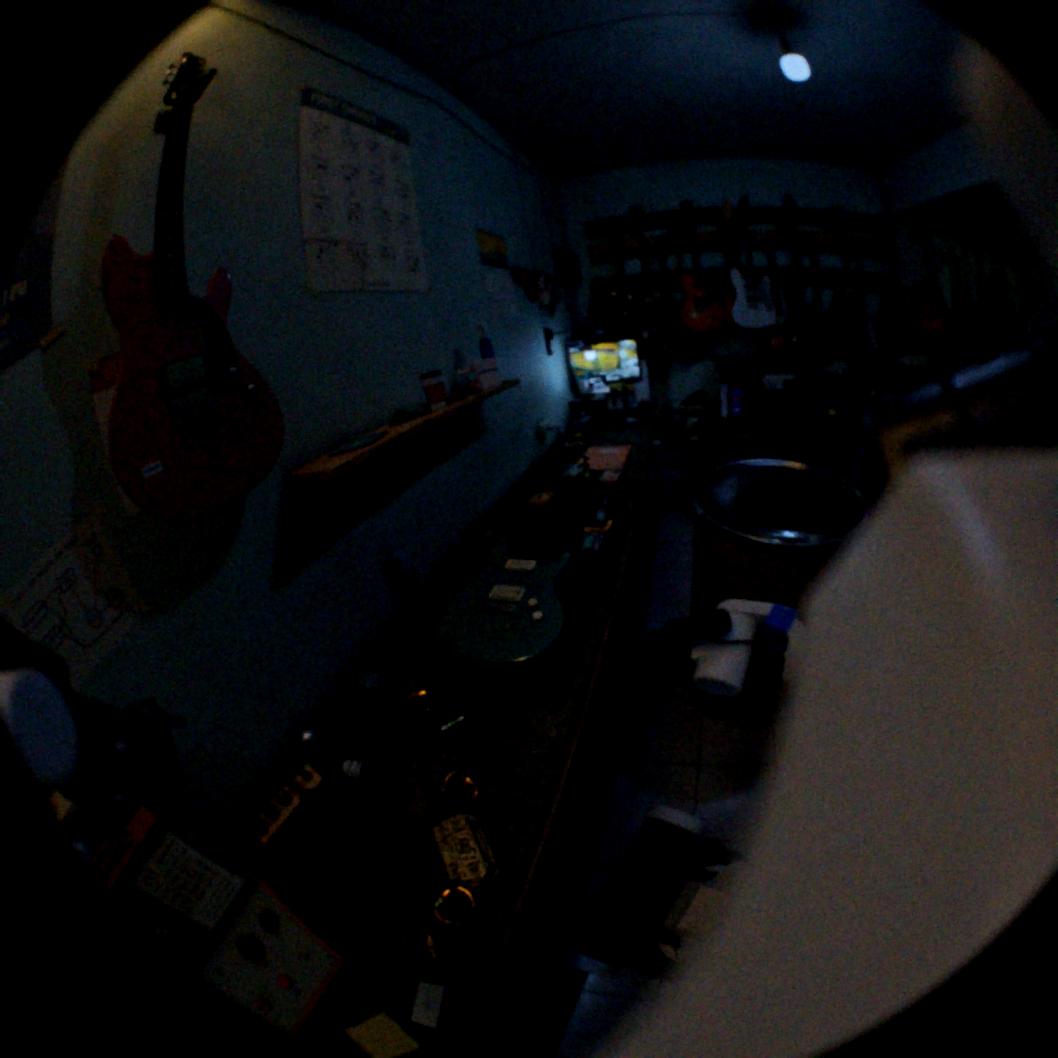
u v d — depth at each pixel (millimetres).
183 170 158
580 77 936
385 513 906
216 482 372
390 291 868
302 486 652
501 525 1308
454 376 1213
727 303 2223
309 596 652
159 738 121
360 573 808
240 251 410
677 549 2318
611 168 2072
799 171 1658
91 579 190
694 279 2119
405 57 556
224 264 385
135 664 241
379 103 585
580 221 2359
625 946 413
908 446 137
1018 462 52
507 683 677
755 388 2212
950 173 693
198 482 341
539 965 415
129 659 232
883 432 148
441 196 1011
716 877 275
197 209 274
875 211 1580
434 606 936
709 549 990
